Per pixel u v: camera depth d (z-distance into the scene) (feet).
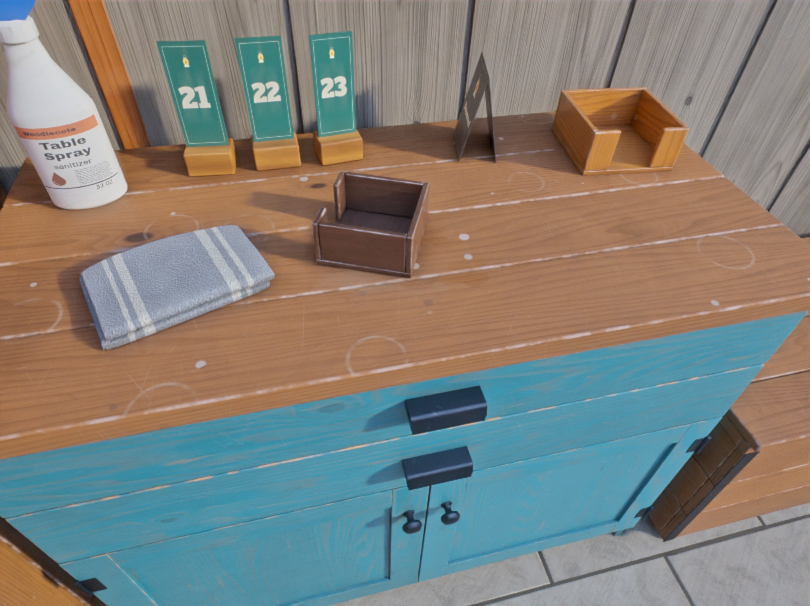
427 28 2.956
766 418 3.336
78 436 1.721
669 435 3.101
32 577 2.602
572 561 4.328
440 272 2.246
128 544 2.453
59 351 1.888
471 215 2.542
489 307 2.105
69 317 2.004
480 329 2.020
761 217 2.597
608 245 2.408
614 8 3.136
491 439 2.601
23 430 1.664
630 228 2.504
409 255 2.117
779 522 4.614
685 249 2.403
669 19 3.268
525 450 2.778
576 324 2.053
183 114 2.551
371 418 2.213
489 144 3.034
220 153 2.641
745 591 4.210
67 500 2.094
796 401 3.435
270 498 2.477
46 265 2.205
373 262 2.181
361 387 1.908
